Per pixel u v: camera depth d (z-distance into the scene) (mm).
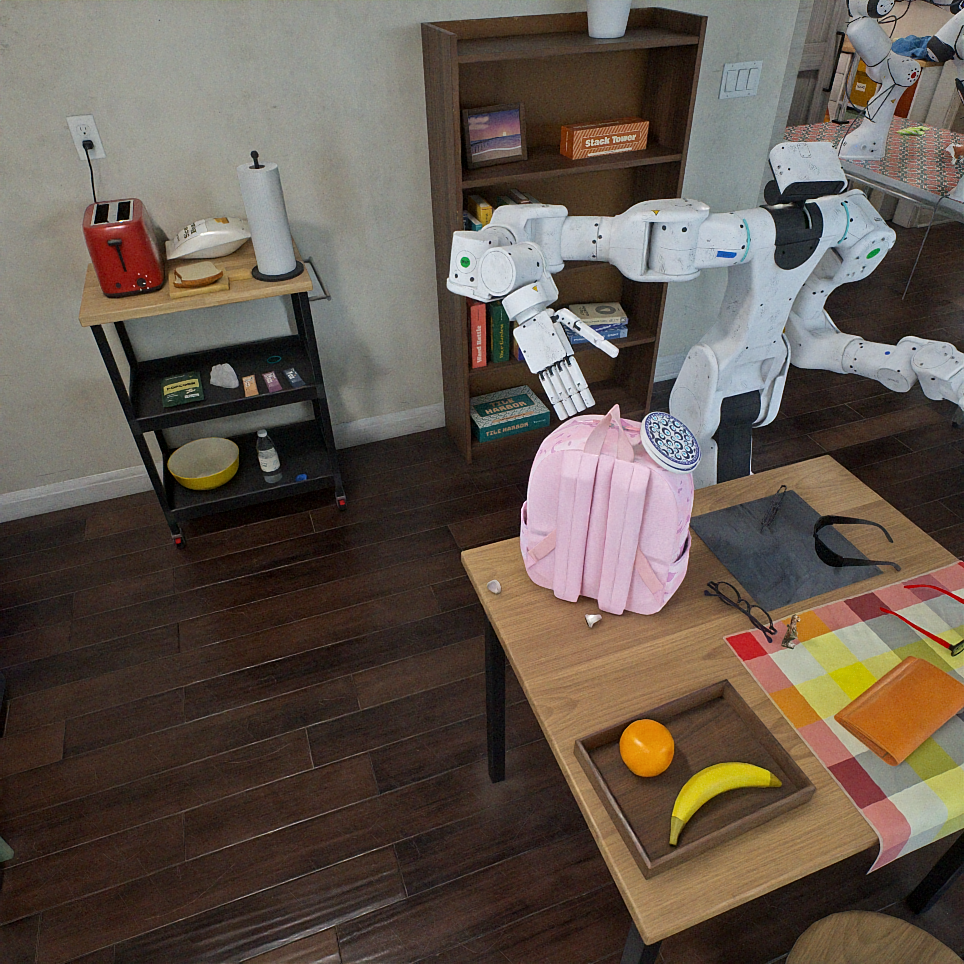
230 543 2499
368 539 2502
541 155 2371
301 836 1707
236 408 2227
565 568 1198
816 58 3735
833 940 1109
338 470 2496
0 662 2120
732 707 1080
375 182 2367
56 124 1985
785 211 1413
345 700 1997
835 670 1135
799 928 1534
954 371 1414
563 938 1528
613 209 2695
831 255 1599
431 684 2033
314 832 1714
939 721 1038
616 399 3041
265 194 1930
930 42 2647
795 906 1568
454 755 1862
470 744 1885
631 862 915
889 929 1119
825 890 1592
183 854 1679
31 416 2434
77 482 2624
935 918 1543
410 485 2729
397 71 2196
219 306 2432
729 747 1031
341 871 1643
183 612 2258
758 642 1180
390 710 1970
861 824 947
